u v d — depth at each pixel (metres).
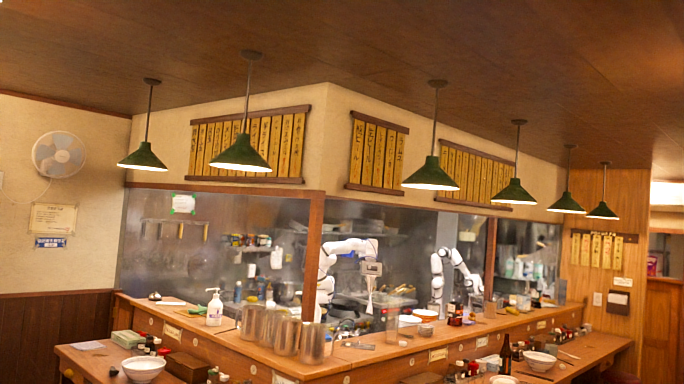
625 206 4.457
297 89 2.512
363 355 2.315
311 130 2.409
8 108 3.263
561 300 4.745
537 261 4.971
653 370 4.992
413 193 2.913
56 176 3.487
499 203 3.722
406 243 6.396
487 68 1.954
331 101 2.380
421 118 2.952
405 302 5.353
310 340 2.107
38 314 3.429
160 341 2.701
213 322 2.609
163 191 4.079
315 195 2.337
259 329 2.410
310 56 1.996
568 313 4.329
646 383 5.023
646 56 1.680
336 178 2.422
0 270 3.257
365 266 3.022
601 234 4.555
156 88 2.828
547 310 4.079
